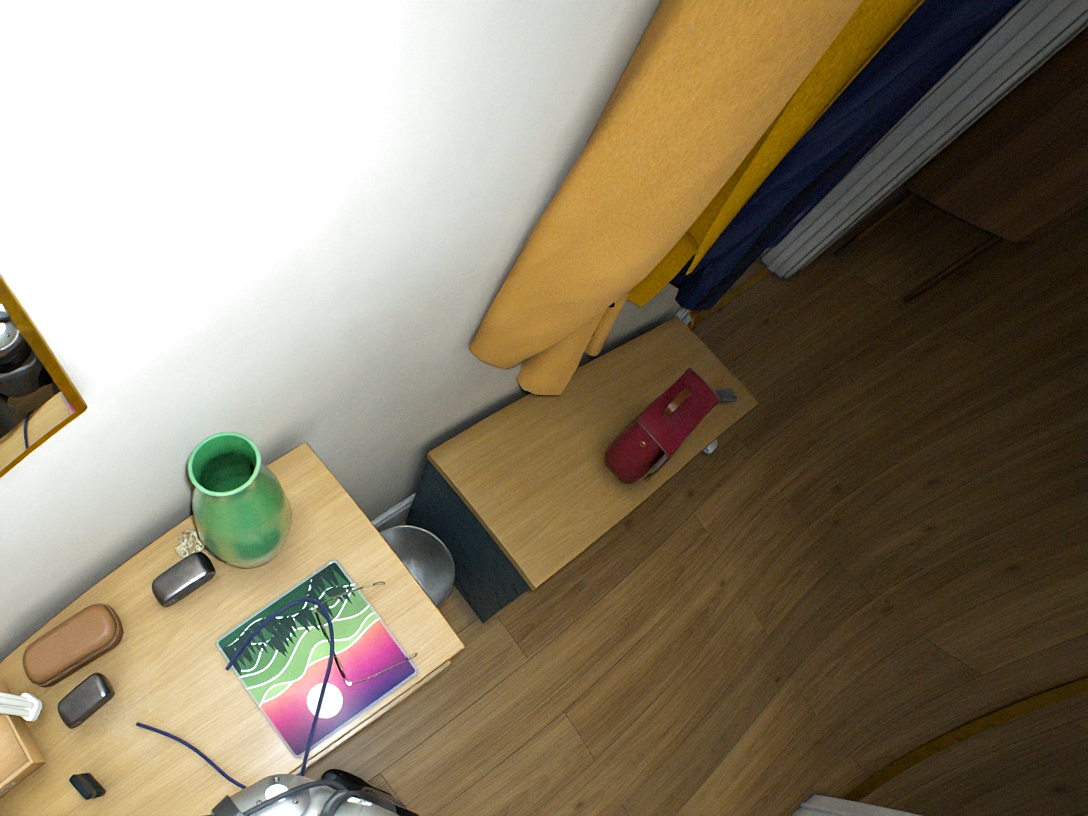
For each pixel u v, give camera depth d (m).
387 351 0.761
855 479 1.721
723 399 1.265
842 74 0.620
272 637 0.782
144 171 0.296
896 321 1.826
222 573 0.799
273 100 0.306
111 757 0.759
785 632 1.620
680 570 1.653
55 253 0.308
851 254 1.878
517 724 1.578
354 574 0.799
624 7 0.440
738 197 0.687
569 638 1.616
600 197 0.529
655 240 0.552
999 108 1.643
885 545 1.676
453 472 1.212
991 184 1.677
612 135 0.489
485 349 0.859
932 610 1.634
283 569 0.800
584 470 1.217
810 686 1.588
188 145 0.298
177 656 0.781
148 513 0.772
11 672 0.777
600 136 0.495
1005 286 1.831
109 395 0.505
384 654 0.779
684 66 0.454
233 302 0.489
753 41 0.447
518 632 1.619
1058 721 1.572
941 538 1.679
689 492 1.700
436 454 1.219
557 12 0.397
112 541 0.771
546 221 0.575
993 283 1.835
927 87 0.829
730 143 0.486
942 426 1.751
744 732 1.565
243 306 0.503
